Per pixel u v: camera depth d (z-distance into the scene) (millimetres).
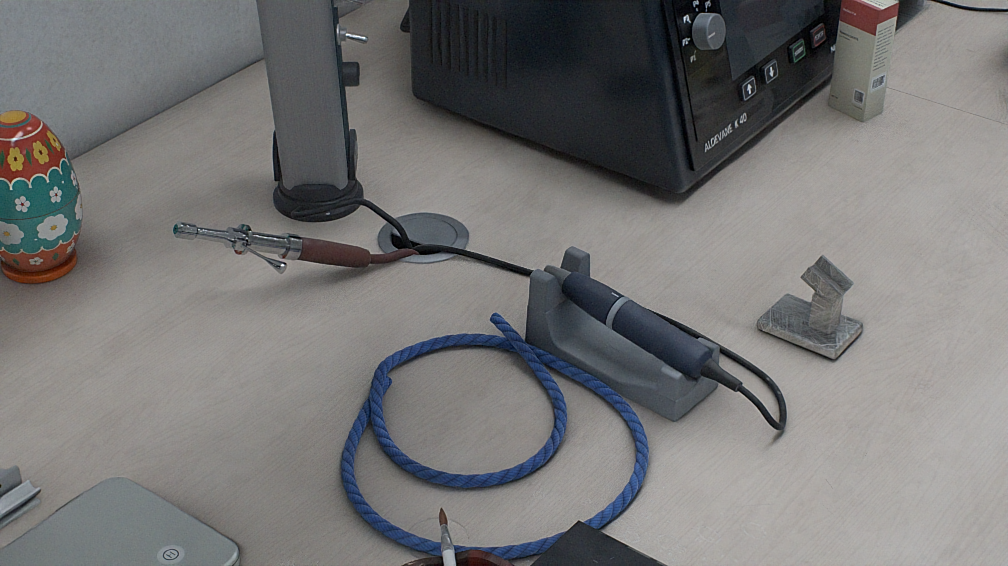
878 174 1554
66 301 1383
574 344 1310
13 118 1340
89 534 1134
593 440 1238
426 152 1586
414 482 1199
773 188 1533
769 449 1230
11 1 1455
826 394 1283
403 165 1566
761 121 1589
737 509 1176
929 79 1710
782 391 1286
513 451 1227
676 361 1247
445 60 1593
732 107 1534
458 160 1573
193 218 1488
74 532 1136
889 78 1712
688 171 1499
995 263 1433
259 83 1699
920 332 1350
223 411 1265
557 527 1161
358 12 1837
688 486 1196
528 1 1496
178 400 1275
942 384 1294
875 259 1437
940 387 1291
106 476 1203
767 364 1314
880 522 1166
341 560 1133
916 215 1496
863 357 1322
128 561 1113
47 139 1351
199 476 1203
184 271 1419
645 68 1450
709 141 1512
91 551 1121
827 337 1325
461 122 1634
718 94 1513
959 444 1235
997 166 1567
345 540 1149
